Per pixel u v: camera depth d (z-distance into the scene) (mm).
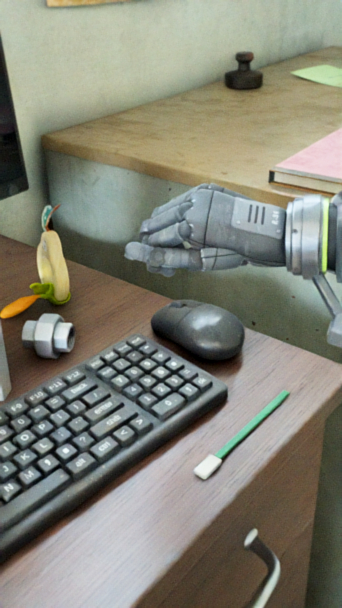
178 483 518
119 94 1121
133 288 797
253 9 1348
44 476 507
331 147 841
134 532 478
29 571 452
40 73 981
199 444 556
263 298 842
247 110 1089
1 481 501
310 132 968
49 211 753
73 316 743
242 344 658
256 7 1354
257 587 670
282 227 502
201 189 530
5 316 734
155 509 496
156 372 608
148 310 750
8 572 452
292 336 836
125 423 555
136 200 918
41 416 556
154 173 871
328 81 1252
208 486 514
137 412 563
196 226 494
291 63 1426
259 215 504
